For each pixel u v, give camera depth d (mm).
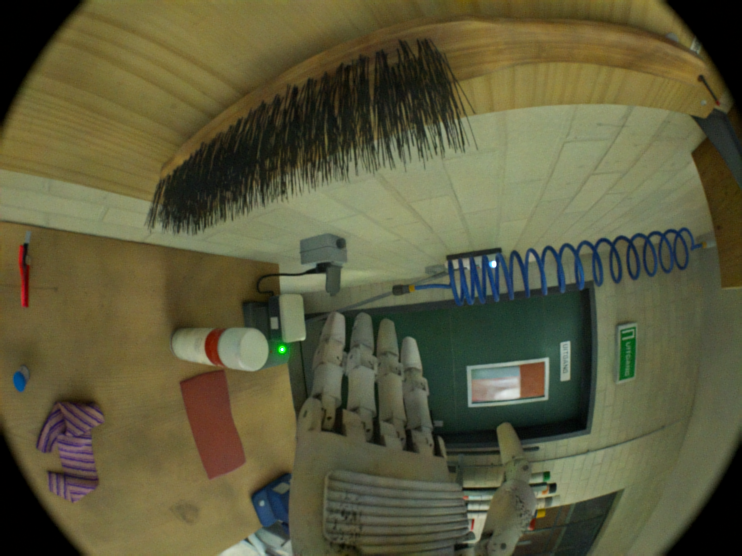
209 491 400
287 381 736
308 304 1922
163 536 233
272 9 75
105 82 67
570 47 66
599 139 208
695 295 809
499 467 1304
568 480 1085
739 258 81
